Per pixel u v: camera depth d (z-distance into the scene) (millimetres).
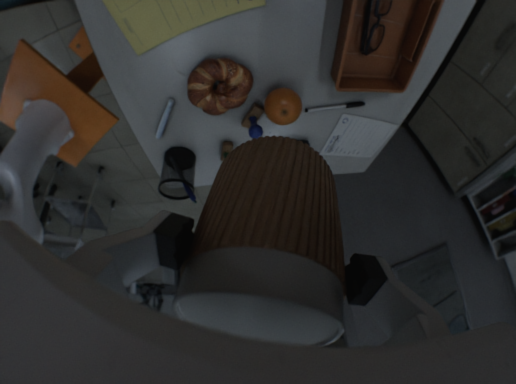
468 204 996
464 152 834
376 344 571
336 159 546
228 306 57
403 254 792
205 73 252
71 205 1132
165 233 61
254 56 263
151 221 65
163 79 266
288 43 248
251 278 50
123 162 1372
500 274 682
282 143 123
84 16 138
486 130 647
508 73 418
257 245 59
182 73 266
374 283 60
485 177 705
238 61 266
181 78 273
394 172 1084
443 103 921
